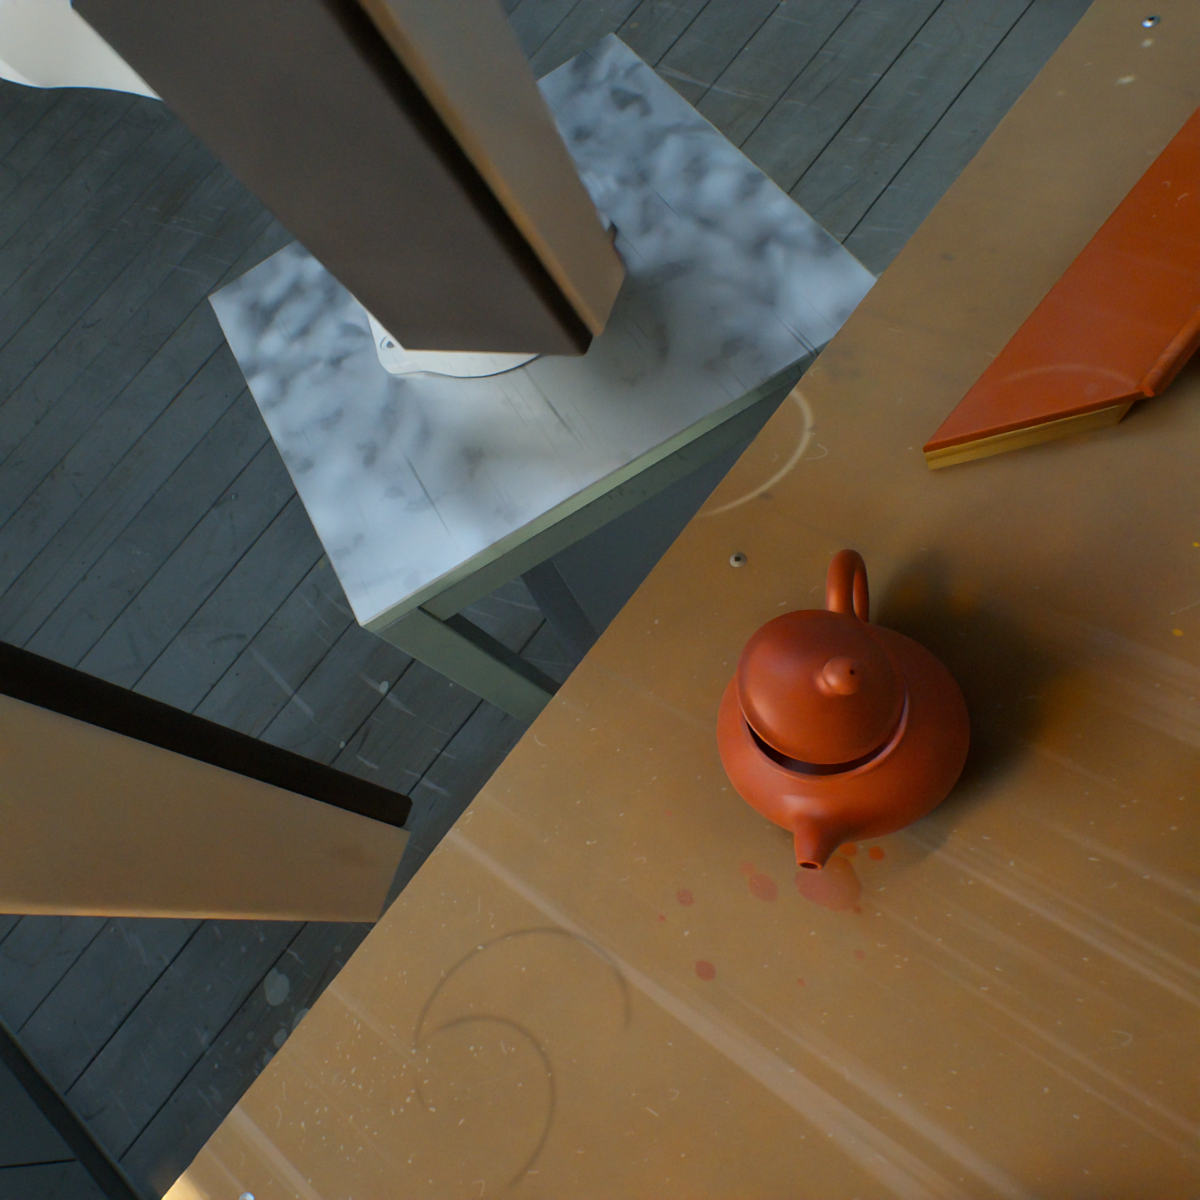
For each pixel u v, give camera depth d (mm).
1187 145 419
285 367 826
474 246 66
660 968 379
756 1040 359
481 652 780
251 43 54
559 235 69
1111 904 338
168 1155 1396
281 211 68
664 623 436
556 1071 377
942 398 433
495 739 1480
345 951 1427
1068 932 339
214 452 1929
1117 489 392
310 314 841
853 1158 334
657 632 435
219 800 50
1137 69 466
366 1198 383
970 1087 331
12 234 2487
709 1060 361
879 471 430
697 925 381
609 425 691
